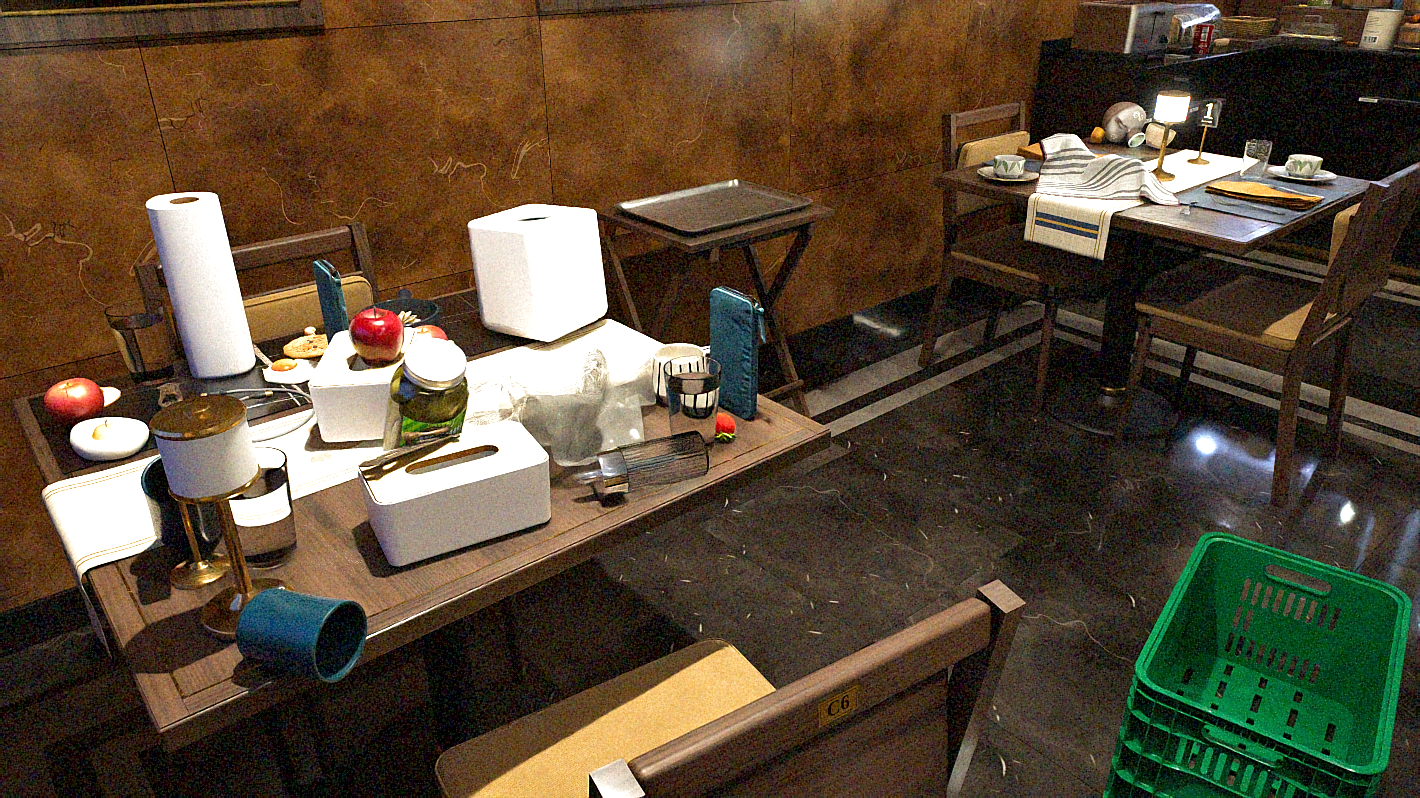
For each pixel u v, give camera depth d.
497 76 2.364
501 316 1.665
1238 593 1.960
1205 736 1.530
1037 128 3.950
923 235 3.743
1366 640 1.837
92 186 1.887
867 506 2.590
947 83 3.525
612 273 2.573
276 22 1.983
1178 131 3.942
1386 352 3.527
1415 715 1.904
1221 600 1.987
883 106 3.336
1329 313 2.585
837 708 0.760
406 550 1.087
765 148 3.036
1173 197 2.573
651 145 2.741
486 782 1.162
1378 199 2.210
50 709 1.919
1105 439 2.929
